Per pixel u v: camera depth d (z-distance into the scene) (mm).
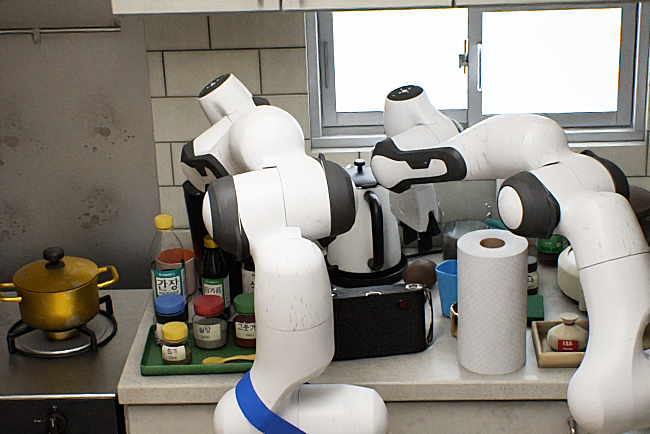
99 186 3065
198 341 2678
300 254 1932
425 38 3016
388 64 3042
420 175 2472
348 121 3086
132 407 2612
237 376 2588
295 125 2046
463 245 2520
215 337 2665
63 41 2943
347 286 2901
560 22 2949
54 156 3043
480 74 2955
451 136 2565
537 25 2954
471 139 2377
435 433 2605
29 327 2797
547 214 2184
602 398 2070
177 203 3073
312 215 1970
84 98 2989
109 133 3017
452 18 2997
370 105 3079
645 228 2734
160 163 3039
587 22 2947
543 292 2854
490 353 2541
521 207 2195
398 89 2629
